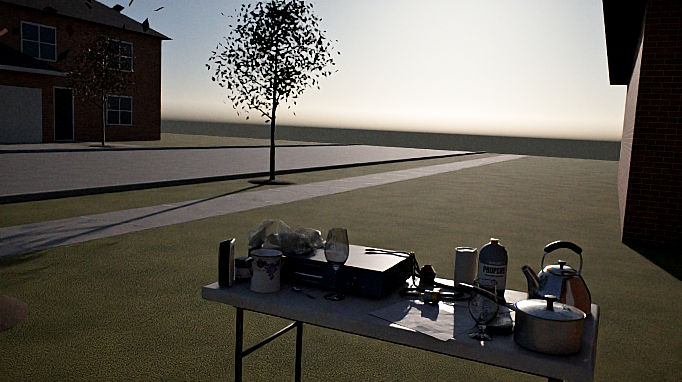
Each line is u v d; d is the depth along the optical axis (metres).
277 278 1.873
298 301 1.778
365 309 1.730
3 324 3.287
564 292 1.749
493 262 1.896
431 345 1.536
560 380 1.847
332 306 1.744
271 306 1.763
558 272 1.785
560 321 1.416
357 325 1.633
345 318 1.652
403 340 1.572
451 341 1.512
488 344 1.490
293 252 2.021
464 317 1.697
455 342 1.507
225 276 1.920
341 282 1.883
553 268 1.811
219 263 1.883
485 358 1.472
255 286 1.859
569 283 1.759
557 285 1.764
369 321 1.626
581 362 1.400
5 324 3.294
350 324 1.643
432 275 2.054
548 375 1.406
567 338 1.426
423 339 1.545
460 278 1.989
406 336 1.567
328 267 1.900
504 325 1.585
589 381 1.363
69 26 3.792
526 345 1.466
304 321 1.717
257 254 1.923
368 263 1.909
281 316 1.755
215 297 1.861
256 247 2.074
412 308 1.757
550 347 1.430
